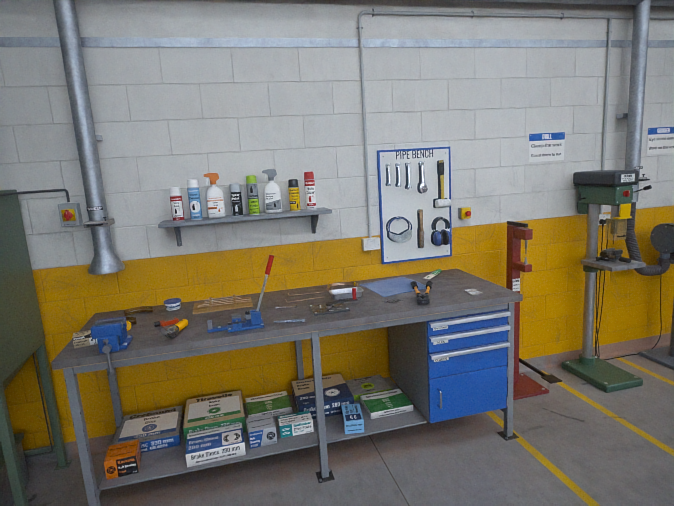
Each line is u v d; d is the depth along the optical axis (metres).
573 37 3.217
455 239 3.255
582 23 3.216
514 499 2.264
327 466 2.491
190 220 2.645
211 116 2.716
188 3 2.586
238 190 2.695
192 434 2.528
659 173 3.602
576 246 3.523
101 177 2.521
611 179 3.033
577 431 2.782
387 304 2.554
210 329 2.282
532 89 3.206
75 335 2.193
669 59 3.446
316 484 2.459
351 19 2.822
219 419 2.618
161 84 2.621
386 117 2.981
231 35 2.669
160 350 2.134
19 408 2.725
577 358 3.711
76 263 2.669
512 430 2.764
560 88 3.259
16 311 2.339
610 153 3.457
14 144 2.492
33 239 2.593
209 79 2.679
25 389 2.716
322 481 2.473
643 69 3.219
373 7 2.842
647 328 3.842
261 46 2.716
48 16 2.432
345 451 2.728
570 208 3.451
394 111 2.987
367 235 3.085
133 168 2.659
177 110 2.665
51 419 2.686
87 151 2.446
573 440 2.698
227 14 2.645
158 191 2.713
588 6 3.205
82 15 2.470
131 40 2.543
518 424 2.893
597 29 3.253
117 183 2.651
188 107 2.677
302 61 2.792
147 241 2.745
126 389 2.862
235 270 2.905
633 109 3.286
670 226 3.342
